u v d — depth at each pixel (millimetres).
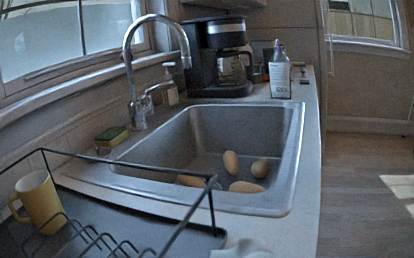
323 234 1380
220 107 979
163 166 832
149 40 1142
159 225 384
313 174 468
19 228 358
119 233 368
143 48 1104
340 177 1918
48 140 586
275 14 1728
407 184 1549
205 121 1022
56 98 564
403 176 1668
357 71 2403
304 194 416
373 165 1962
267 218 376
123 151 671
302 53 1768
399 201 1409
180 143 936
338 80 2542
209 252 320
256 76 1242
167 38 1133
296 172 481
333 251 1222
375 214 1391
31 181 380
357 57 2343
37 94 562
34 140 537
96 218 405
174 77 1199
